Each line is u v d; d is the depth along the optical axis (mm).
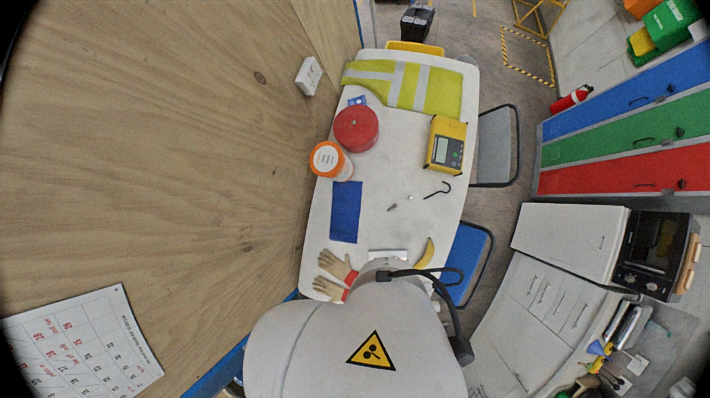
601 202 412
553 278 571
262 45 214
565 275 494
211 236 244
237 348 311
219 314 261
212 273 248
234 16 131
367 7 1281
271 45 233
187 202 184
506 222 1080
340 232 619
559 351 321
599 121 358
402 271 80
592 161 434
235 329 313
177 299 160
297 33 278
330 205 629
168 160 138
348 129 516
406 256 559
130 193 91
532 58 886
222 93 190
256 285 413
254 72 232
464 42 1073
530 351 485
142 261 108
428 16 883
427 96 526
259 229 401
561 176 680
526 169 1017
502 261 1085
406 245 570
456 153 463
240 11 134
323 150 431
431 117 537
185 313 172
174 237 163
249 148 301
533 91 935
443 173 536
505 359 618
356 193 599
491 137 538
